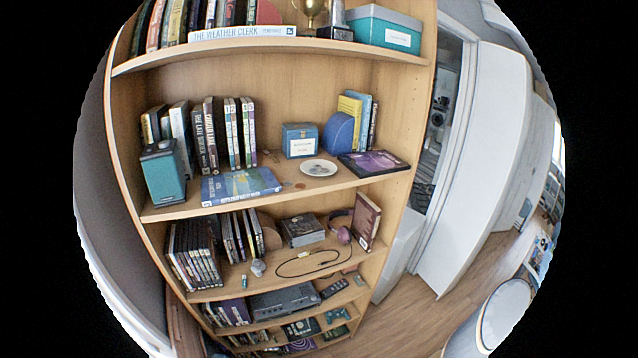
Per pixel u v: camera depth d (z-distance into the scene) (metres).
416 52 0.516
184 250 0.508
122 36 0.204
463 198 1.302
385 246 0.831
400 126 0.681
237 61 0.564
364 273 1.033
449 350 0.596
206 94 0.570
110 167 0.408
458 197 1.342
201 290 0.591
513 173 1.016
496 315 0.484
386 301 1.618
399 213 0.750
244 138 0.566
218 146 0.659
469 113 1.154
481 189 1.156
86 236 0.199
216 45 0.307
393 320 1.446
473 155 1.185
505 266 1.752
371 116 0.707
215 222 0.669
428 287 1.710
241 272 0.685
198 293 0.578
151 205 0.423
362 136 0.702
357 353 1.206
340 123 0.676
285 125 0.674
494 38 0.985
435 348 1.139
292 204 0.886
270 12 0.430
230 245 0.671
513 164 0.941
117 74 0.236
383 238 0.857
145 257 0.548
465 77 1.089
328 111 0.763
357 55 0.571
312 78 0.683
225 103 0.524
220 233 0.695
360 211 0.800
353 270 1.063
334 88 0.730
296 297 0.887
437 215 1.538
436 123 6.220
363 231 0.800
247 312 0.746
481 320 0.506
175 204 0.439
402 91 0.638
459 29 0.825
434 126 6.352
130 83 0.344
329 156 0.709
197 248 0.526
